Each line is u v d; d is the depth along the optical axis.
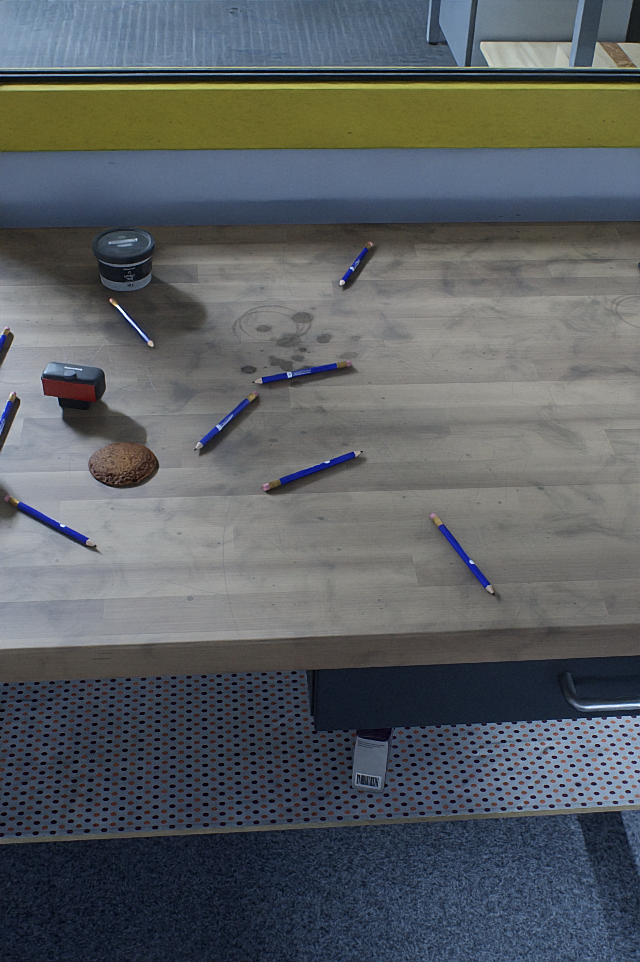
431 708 1.111
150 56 4.034
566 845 1.756
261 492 1.115
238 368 1.266
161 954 1.607
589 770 1.593
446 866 1.723
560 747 1.621
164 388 1.234
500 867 1.725
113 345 1.291
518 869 1.723
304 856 1.729
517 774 1.585
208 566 1.038
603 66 3.083
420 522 1.090
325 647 0.985
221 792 1.549
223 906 1.664
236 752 1.598
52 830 1.497
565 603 1.018
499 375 1.271
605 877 1.717
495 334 1.332
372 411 1.216
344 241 1.480
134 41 4.135
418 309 1.366
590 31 2.475
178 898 1.671
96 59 4.000
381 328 1.333
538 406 1.231
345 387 1.246
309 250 1.461
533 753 1.612
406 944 1.629
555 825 1.781
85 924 1.636
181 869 1.706
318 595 1.016
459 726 1.643
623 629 1.002
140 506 1.094
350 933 1.639
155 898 1.670
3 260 1.420
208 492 1.112
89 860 1.712
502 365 1.286
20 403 1.207
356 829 1.766
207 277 1.405
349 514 1.095
